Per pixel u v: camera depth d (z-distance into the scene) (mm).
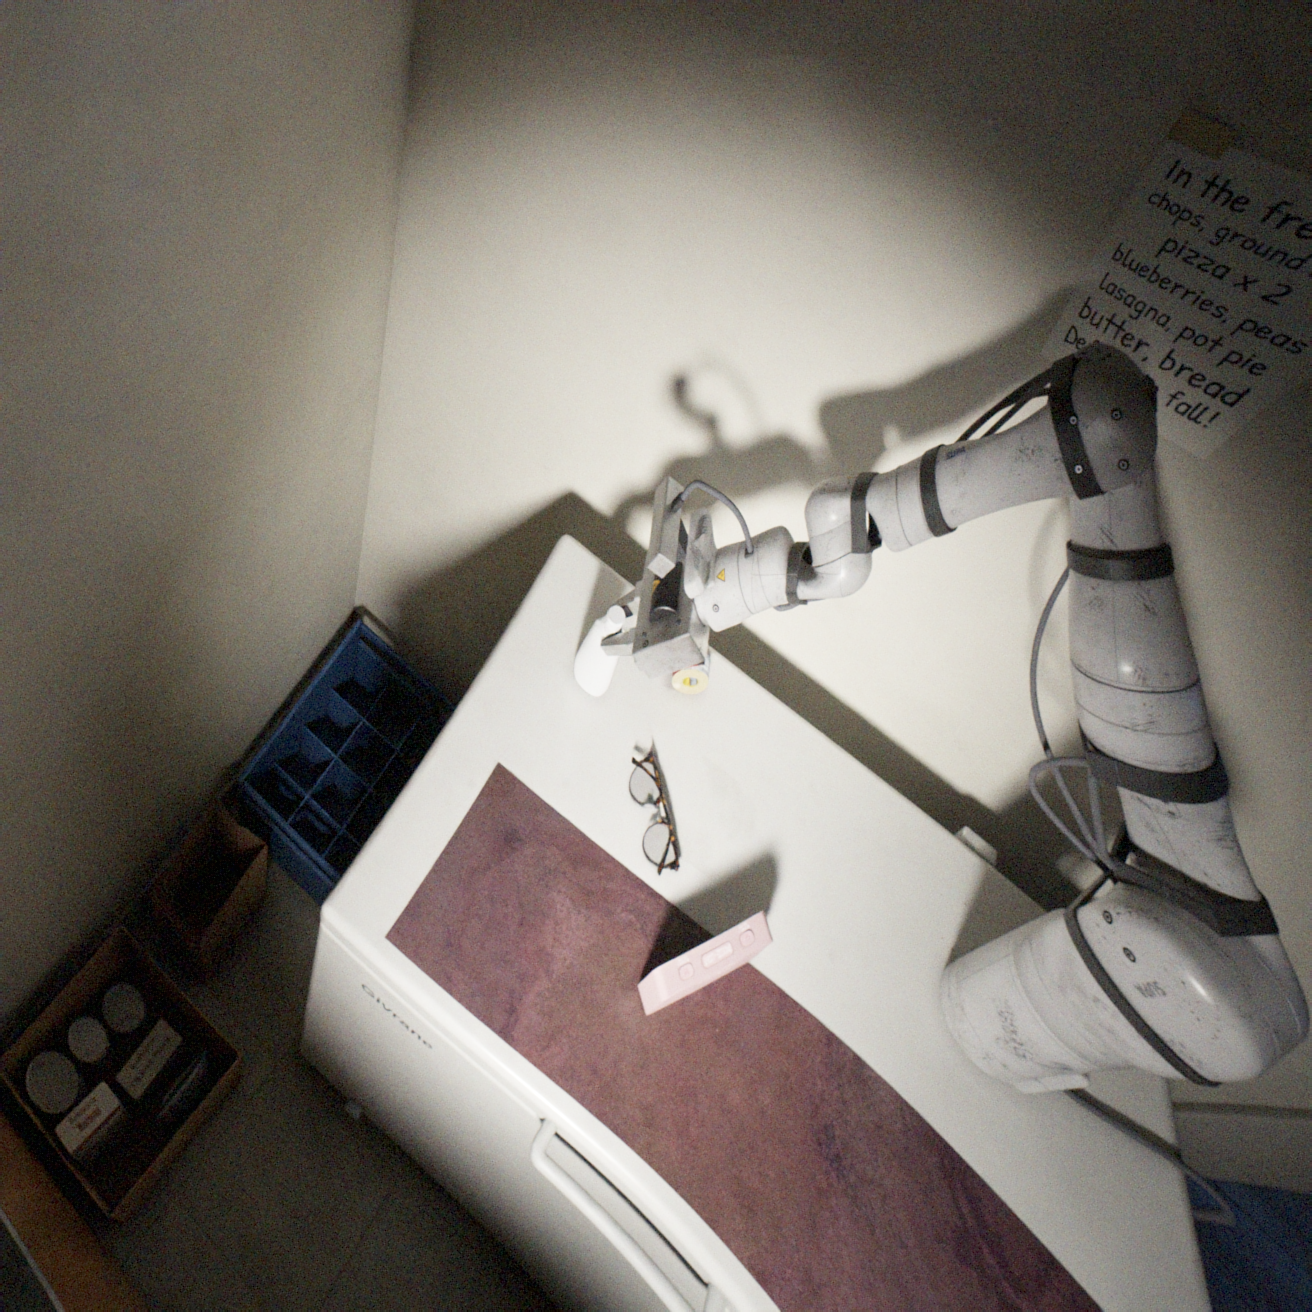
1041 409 718
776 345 1116
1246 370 708
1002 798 1060
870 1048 880
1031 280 828
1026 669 972
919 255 927
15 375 938
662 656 1043
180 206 1060
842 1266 773
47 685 1190
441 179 1423
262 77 1096
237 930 1732
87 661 1250
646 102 1130
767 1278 767
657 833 1077
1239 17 627
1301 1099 955
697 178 1117
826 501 921
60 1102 1431
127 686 1370
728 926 988
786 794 1087
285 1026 1643
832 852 1027
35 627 1121
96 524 1149
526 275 1378
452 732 1182
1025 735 1003
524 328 1421
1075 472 686
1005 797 1056
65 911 1506
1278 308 678
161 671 1442
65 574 1133
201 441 1281
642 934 996
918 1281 770
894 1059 872
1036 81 760
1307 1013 673
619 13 1110
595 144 1208
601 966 977
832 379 1070
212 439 1303
